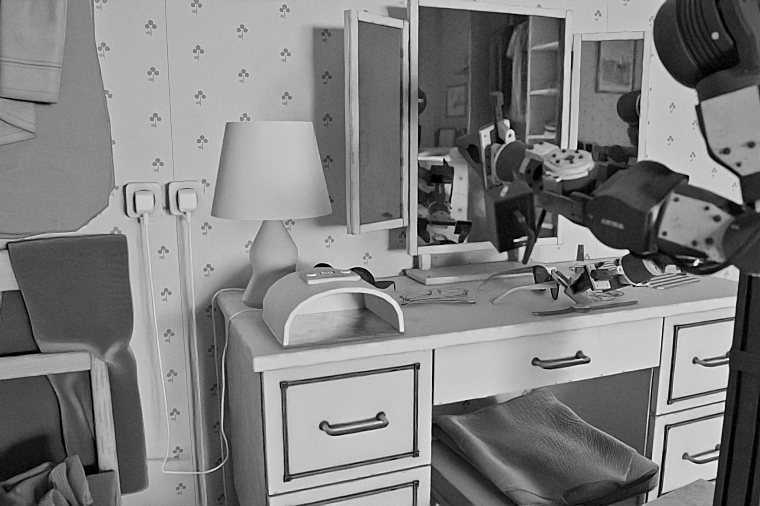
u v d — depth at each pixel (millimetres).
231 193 1129
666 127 1712
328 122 1375
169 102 1253
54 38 989
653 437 1282
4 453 1198
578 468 1175
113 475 1170
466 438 1219
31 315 1126
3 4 964
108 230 1251
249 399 1096
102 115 1104
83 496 1005
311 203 1151
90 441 1239
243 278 1365
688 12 600
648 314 1197
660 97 1688
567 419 1317
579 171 695
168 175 1275
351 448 1033
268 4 1289
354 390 1018
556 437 1276
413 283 1407
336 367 1000
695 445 1330
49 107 1069
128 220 1262
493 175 810
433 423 1338
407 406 1058
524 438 1282
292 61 1326
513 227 686
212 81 1275
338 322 1091
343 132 1391
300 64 1333
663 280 1405
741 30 565
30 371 1149
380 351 1006
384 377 1033
